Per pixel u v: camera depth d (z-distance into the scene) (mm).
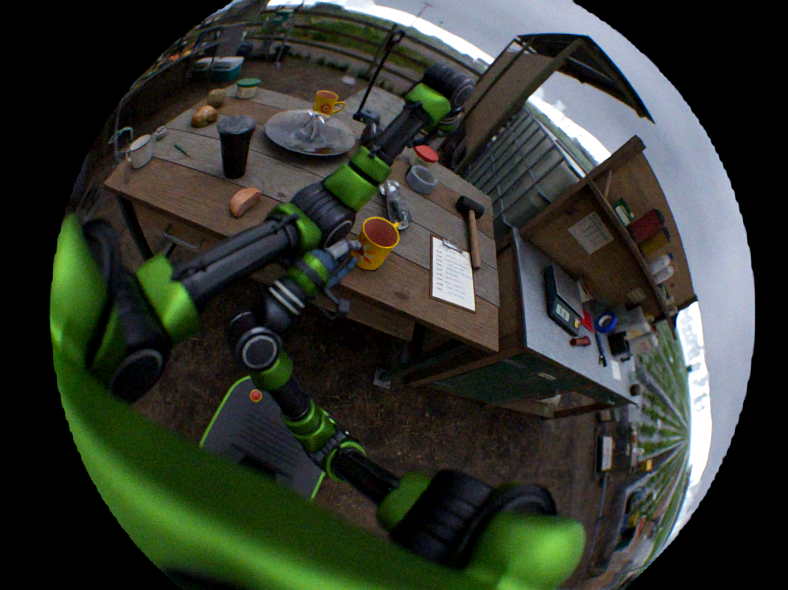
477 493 218
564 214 845
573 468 1807
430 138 472
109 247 95
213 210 463
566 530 117
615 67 633
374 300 585
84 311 59
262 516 64
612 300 1178
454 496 223
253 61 2169
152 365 164
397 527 219
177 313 190
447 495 227
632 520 1458
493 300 785
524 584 91
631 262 915
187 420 809
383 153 377
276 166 596
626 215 606
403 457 1223
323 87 2440
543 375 934
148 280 177
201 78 1371
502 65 2040
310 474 788
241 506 62
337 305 375
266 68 2179
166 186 410
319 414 469
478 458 1420
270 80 2064
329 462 429
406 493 289
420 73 5098
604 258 958
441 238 780
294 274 336
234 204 465
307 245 359
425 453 1287
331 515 104
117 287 95
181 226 506
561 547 105
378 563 75
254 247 288
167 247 820
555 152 871
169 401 791
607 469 1936
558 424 1910
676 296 955
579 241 928
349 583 51
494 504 161
